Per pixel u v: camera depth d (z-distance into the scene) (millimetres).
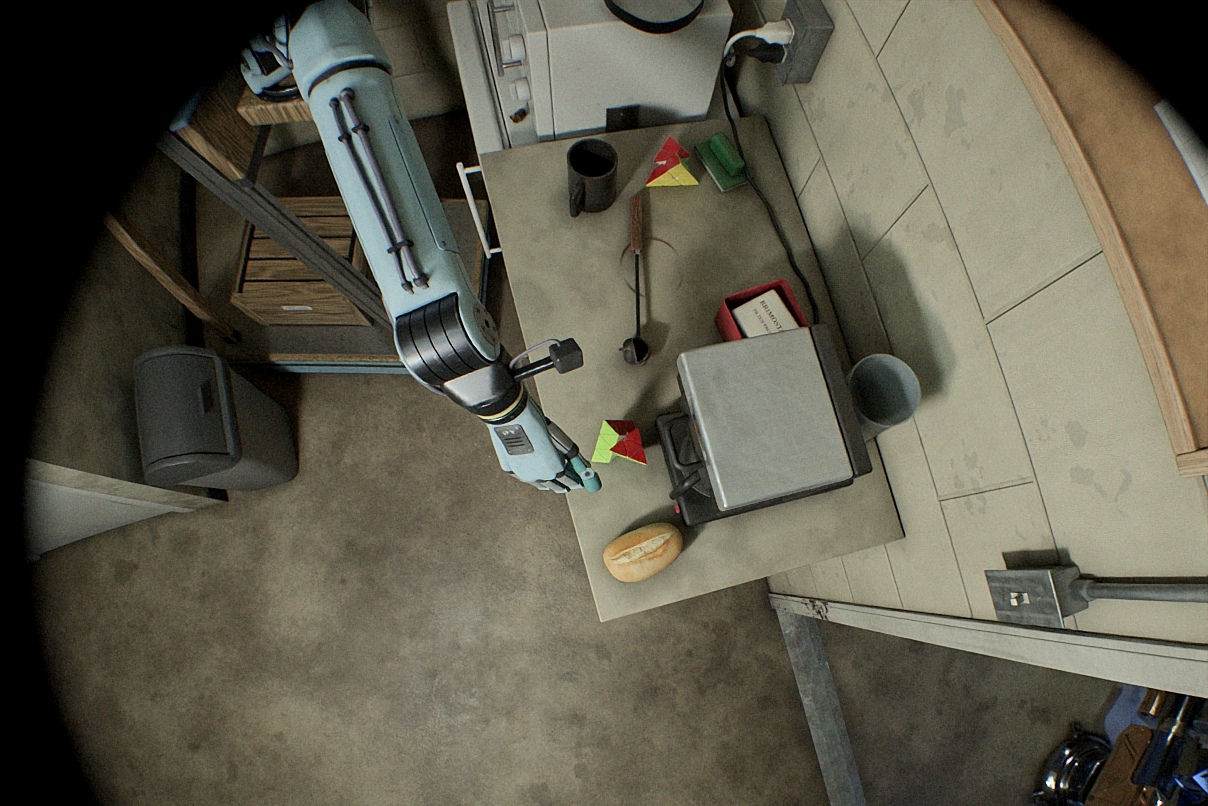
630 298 931
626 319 927
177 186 1575
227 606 1603
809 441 631
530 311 906
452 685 1678
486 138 990
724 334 924
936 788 1854
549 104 896
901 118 673
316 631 1636
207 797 1536
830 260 952
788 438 628
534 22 746
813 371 640
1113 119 398
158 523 1593
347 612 1655
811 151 900
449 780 1649
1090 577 597
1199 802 1934
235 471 1376
